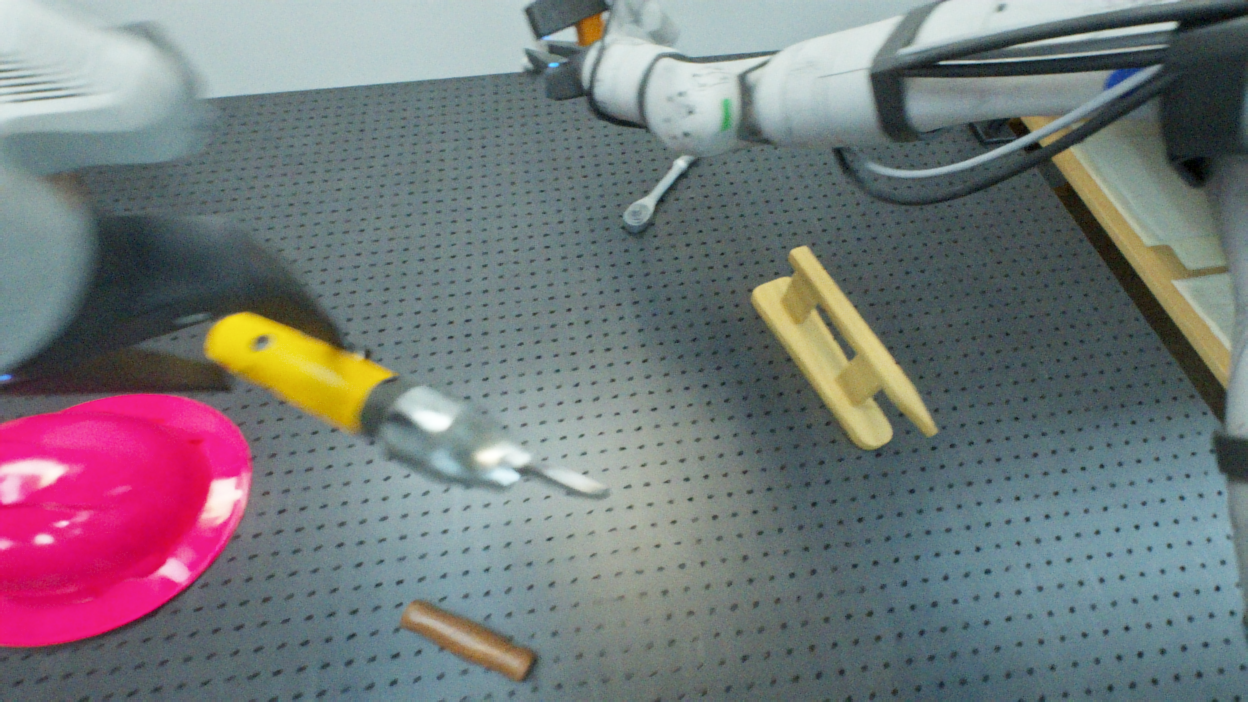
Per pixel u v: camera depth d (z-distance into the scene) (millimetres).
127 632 545
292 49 902
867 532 588
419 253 783
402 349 705
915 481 615
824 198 831
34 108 119
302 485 618
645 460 629
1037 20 200
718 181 850
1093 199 1046
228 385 303
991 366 686
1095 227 1479
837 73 301
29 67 120
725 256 777
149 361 247
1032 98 222
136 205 834
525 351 702
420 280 759
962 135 898
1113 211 1030
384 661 531
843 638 538
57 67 120
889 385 551
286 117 933
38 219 124
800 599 557
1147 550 577
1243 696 512
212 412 651
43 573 485
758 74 399
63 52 120
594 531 590
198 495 581
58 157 130
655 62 430
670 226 805
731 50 1006
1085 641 535
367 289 752
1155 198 1032
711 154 418
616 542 585
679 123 400
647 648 535
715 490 611
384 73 960
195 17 840
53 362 148
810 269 621
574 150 887
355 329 720
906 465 624
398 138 905
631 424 651
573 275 762
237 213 824
